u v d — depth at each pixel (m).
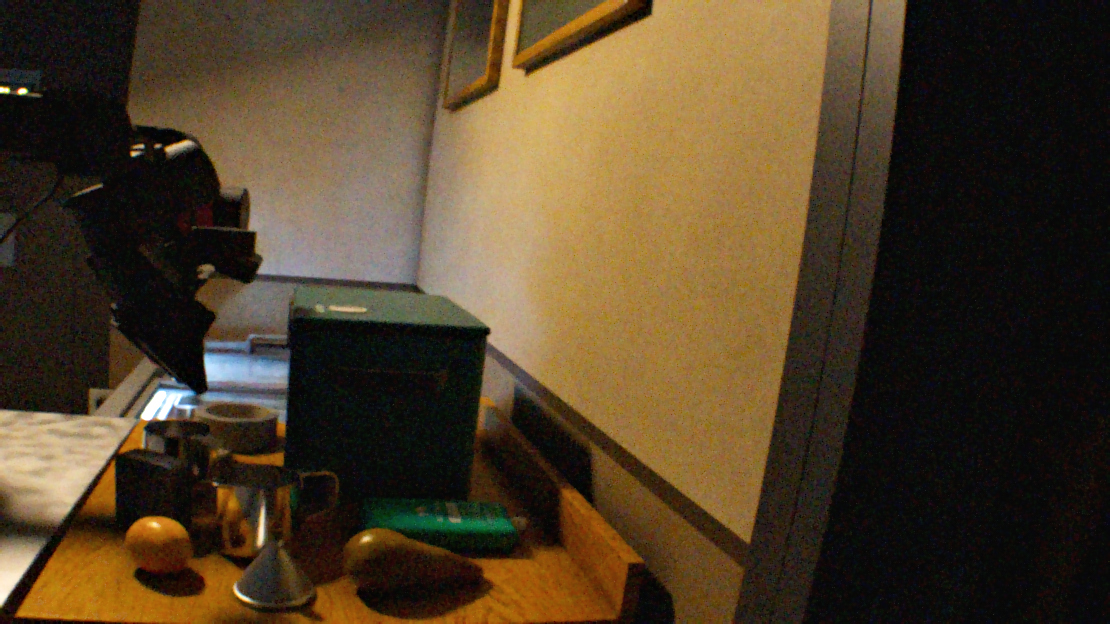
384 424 0.920
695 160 0.725
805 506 0.510
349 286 2.250
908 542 0.491
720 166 0.680
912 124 0.457
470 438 0.952
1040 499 3.061
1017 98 0.459
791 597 0.512
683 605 0.676
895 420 0.487
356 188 2.212
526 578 0.778
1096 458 1.047
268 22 2.078
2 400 2.056
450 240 1.833
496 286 1.392
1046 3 0.470
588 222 0.982
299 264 2.207
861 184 0.482
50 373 2.080
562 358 1.035
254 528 0.735
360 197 2.218
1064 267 1.997
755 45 0.634
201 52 2.048
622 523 0.815
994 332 0.497
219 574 0.709
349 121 2.177
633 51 0.882
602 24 0.949
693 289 0.713
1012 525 2.092
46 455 0.975
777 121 0.599
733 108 0.664
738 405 0.626
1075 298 2.933
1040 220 0.494
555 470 0.950
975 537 0.524
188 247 0.687
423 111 2.221
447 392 0.932
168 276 0.657
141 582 0.670
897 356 0.480
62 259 2.044
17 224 0.920
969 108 0.451
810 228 0.531
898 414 0.487
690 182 0.732
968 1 0.451
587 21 0.965
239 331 2.195
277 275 2.196
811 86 0.558
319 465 0.909
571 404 0.990
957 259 0.465
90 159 0.587
